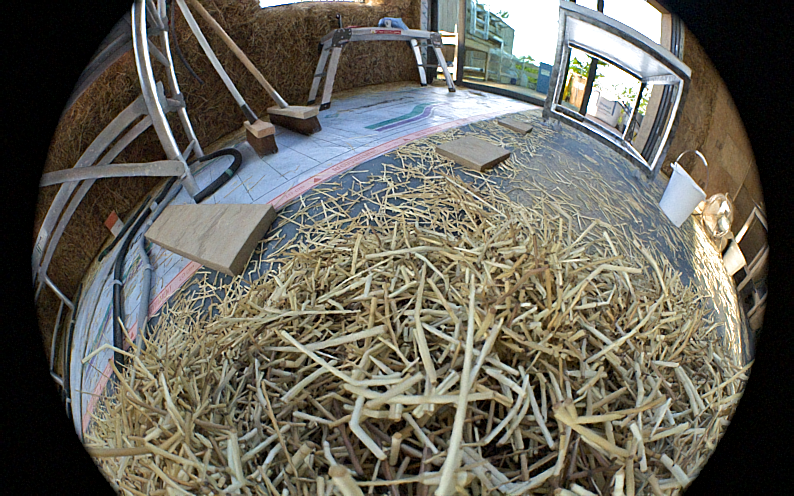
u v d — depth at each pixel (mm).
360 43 1082
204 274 280
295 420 95
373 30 748
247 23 466
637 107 592
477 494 58
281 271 284
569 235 150
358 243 217
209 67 514
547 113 763
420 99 1034
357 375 112
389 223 313
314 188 417
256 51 670
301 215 362
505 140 600
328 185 421
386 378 105
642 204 435
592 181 476
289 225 346
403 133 609
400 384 85
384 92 1241
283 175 471
